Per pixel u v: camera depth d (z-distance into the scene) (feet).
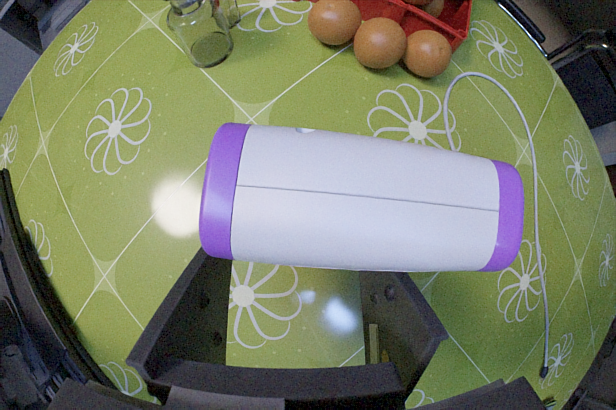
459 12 0.627
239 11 0.685
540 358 0.655
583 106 1.034
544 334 0.661
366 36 0.546
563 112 0.721
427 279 0.656
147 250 0.634
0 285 0.445
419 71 0.618
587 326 0.672
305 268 0.647
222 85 0.667
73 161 0.637
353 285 0.649
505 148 0.690
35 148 0.631
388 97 0.681
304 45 0.682
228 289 0.316
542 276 0.656
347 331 0.642
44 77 0.648
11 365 2.345
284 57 0.678
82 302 0.613
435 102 0.687
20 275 0.488
